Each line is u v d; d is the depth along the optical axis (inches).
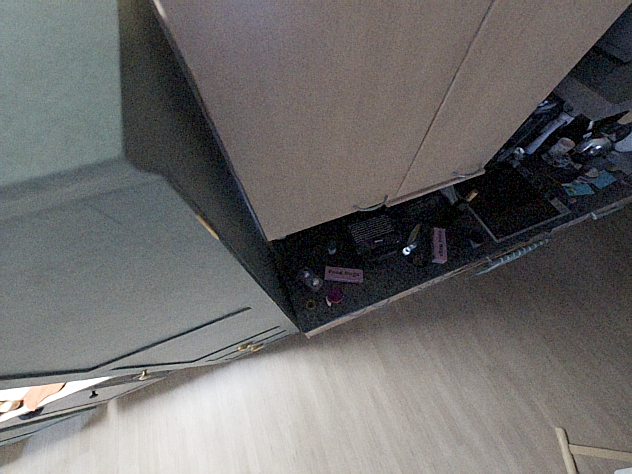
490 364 73.87
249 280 20.67
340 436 65.75
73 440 65.29
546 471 62.73
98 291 13.90
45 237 8.97
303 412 68.17
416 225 51.11
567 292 84.18
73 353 20.52
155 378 64.11
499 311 81.12
